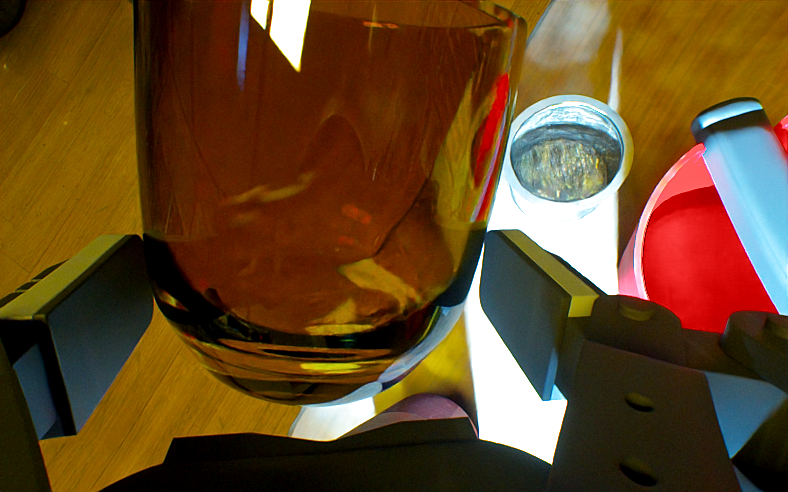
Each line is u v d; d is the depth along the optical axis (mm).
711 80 329
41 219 1467
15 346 65
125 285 91
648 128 335
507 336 99
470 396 335
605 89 348
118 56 1508
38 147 1528
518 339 94
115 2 1554
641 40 348
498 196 356
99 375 80
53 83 1563
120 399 1264
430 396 325
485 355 337
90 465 1250
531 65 368
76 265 81
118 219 1383
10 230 1492
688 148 325
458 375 340
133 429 1236
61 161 1491
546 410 319
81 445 1269
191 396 1206
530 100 363
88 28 1566
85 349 76
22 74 1604
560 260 101
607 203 333
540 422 319
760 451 67
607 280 324
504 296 100
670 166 326
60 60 1573
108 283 84
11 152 1554
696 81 332
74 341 73
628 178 332
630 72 346
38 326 66
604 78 350
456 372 340
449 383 340
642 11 352
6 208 1513
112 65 1508
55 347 68
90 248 88
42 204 1478
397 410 267
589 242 332
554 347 80
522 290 91
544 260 90
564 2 370
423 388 345
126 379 1271
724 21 335
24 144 1546
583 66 356
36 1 1642
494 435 325
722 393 65
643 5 352
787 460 67
